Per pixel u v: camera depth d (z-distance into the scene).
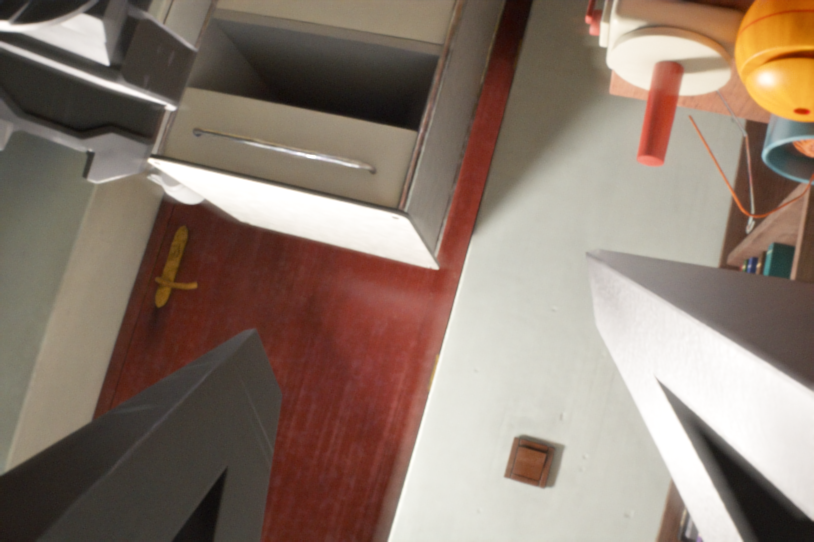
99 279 1.772
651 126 0.545
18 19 0.126
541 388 1.351
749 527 0.054
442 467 1.361
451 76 1.161
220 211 1.894
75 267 1.676
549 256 1.402
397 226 1.104
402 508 1.361
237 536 0.069
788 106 0.463
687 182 1.369
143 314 1.882
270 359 1.773
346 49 1.152
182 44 0.286
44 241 1.686
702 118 1.388
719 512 0.057
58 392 1.709
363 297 1.753
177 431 0.063
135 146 0.332
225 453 0.071
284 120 1.104
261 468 0.078
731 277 0.059
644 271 0.067
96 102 0.314
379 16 1.112
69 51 0.250
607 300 0.076
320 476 1.683
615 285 0.072
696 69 0.552
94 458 0.055
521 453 1.320
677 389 0.061
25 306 1.659
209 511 0.067
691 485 0.063
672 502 1.223
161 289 1.879
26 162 1.753
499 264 1.421
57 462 0.056
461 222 1.736
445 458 1.363
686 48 0.526
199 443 0.066
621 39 0.549
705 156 1.371
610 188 1.403
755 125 1.328
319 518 1.662
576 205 1.411
